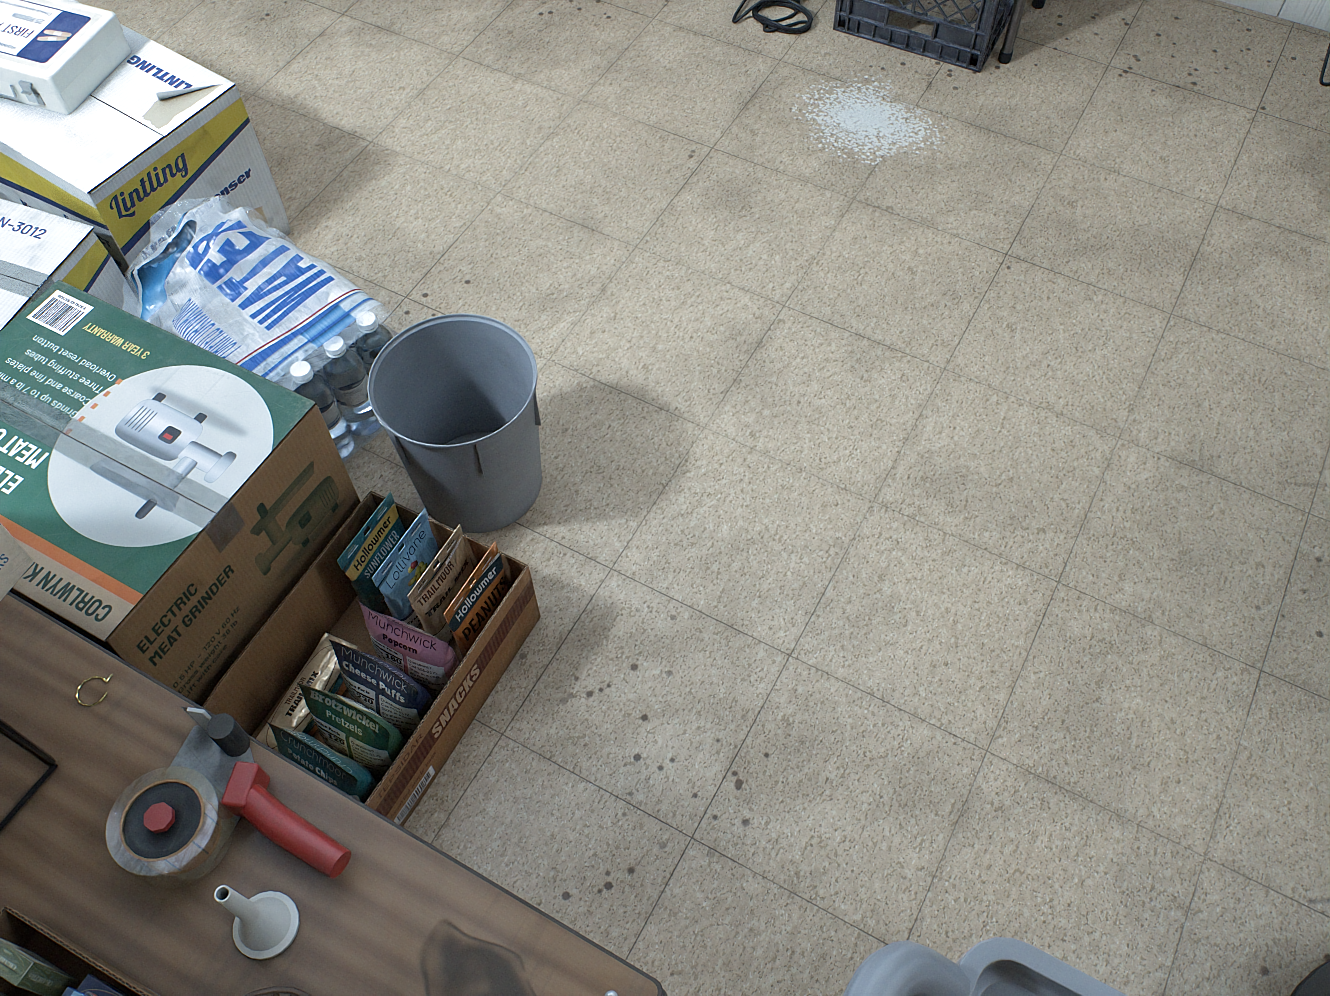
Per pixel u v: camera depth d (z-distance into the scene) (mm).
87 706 1223
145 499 1420
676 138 2295
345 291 1795
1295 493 1831
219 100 1876
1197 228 2144
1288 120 2299
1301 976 1449
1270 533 1793
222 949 1090
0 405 1499
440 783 1597
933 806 1571
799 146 2278
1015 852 1536
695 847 1546
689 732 1632
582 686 1672
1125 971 1455
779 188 2215
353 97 2375
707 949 1476
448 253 2136
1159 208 2173
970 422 1914
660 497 1843
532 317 2049
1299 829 1548
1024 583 1752
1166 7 2498
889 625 1717
